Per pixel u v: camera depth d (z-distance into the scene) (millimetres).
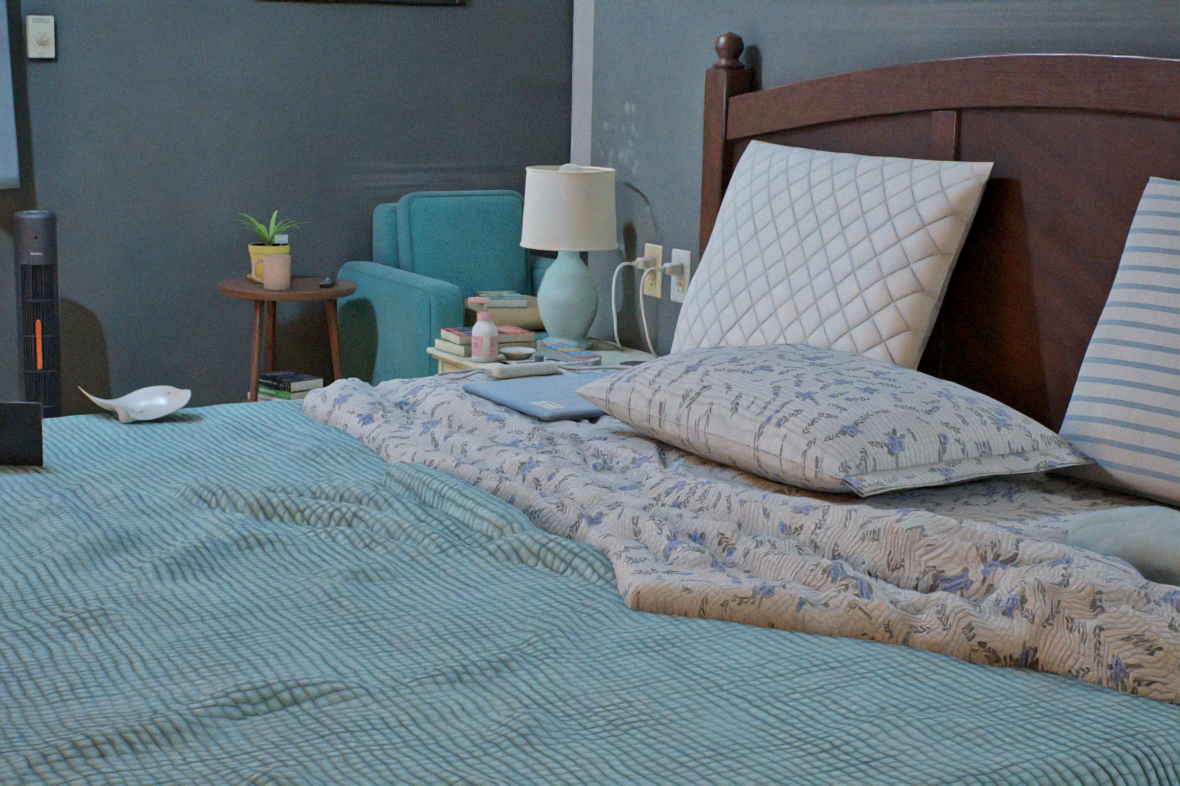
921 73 3068
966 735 1670
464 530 2302
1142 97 2652
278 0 5596
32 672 1786
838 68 3372
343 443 2858
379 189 5874
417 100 5888
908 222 2951
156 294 5560
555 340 4011
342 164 5795
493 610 2018
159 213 5522
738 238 3283
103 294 5477
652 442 2748
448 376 3299
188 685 1762
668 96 3877
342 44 5726
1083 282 2805
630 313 4075
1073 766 1621
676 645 1919
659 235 3947
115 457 2729
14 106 5250
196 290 5622
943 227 2918
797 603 1975
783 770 1584
